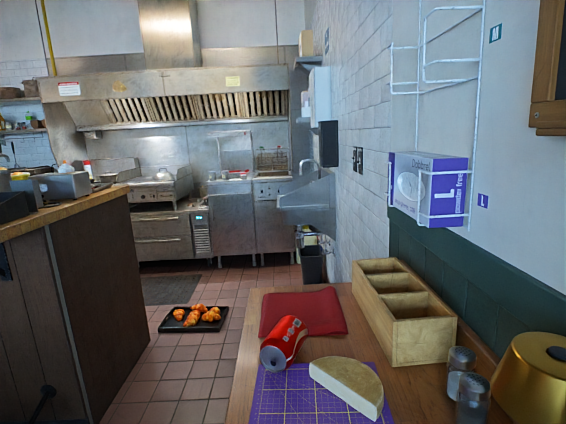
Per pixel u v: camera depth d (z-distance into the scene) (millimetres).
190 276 3241
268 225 3285
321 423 489
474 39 553
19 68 3653
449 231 662
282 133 3853
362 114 1332
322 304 827
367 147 1283
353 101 1478
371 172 1243
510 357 329
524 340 340
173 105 3540
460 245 616
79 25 3574
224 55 3675
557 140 396
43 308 1364
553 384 288
